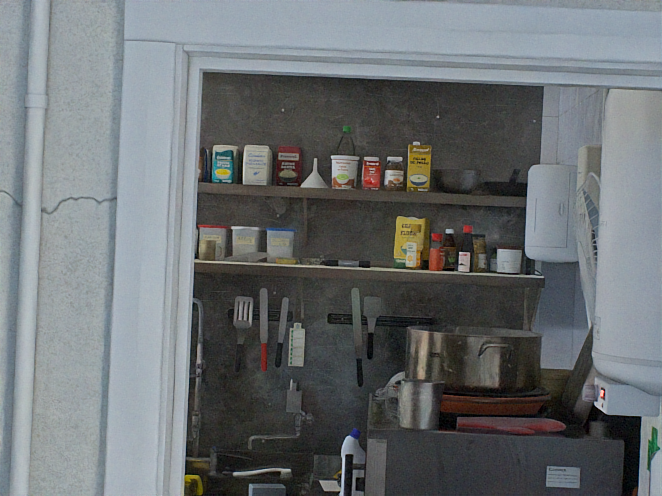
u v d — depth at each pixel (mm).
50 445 1433
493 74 1462
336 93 6089
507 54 1407
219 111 6104
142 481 1418
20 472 1414
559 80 1460
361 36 1409
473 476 3871
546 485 3865
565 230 4973
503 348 4143
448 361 4153
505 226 6073
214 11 1411
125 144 1414
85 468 1433
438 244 6081
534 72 1461
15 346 1434
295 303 6099
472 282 5779
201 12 1412
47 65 1431
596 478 3862
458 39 1406
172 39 1416
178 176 1438
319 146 6092
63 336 1432
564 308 6070
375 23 1407
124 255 1415
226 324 6108
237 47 1425
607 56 1404
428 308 6084
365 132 6086
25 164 1413
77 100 1431
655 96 2315
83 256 1431
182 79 1435
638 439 3965
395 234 5979
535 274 5884
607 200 2411
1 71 1433
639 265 2328
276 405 6104
